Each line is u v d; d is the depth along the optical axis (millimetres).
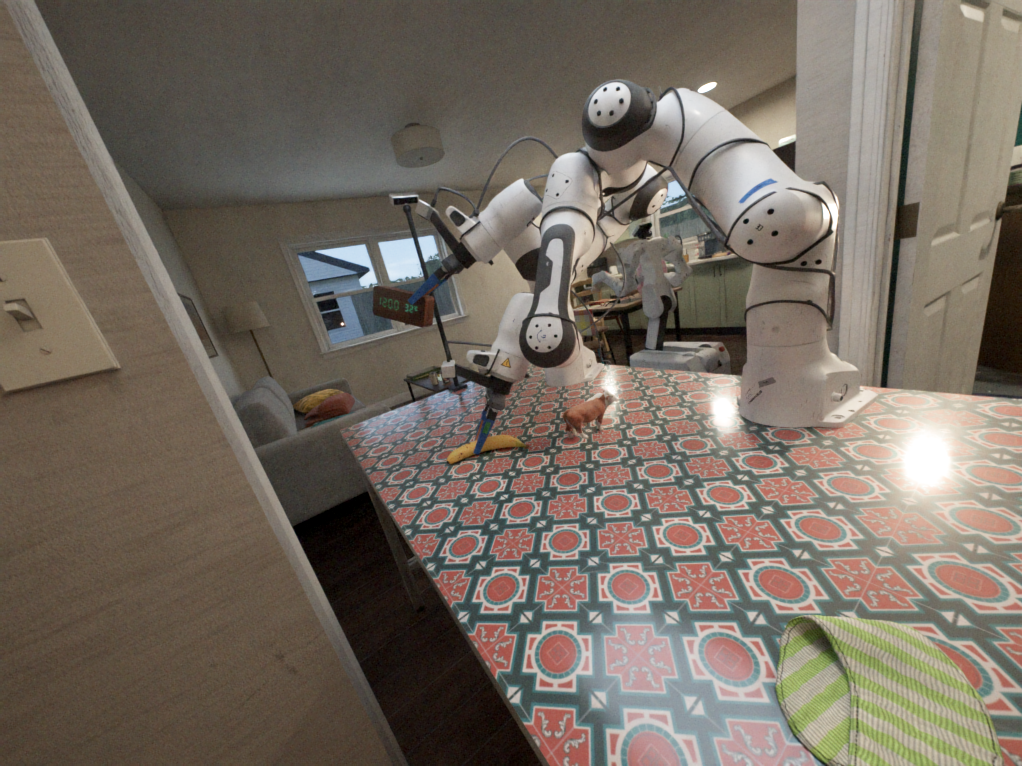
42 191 287
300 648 440
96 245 306
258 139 2393
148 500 345
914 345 1089
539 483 607
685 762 241
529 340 600
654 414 763
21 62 274
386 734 587
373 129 2607
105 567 335
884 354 1400
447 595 422
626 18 2038
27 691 317
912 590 313
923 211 957
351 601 1515
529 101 2729
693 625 326
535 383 1189
